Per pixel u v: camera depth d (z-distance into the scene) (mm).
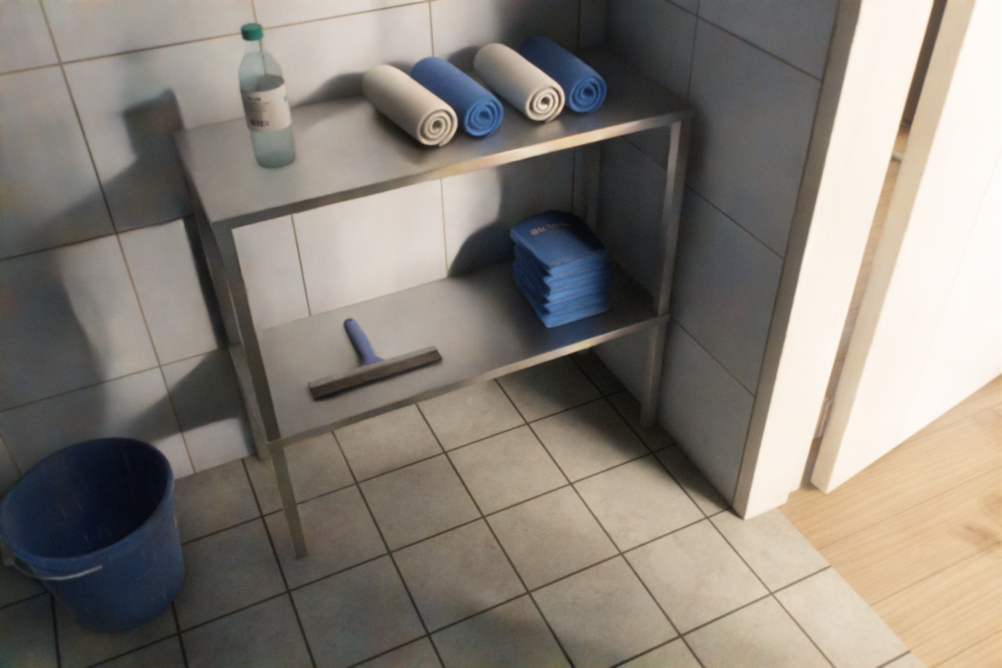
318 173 1379
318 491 1884
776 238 1464
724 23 1431
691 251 1702
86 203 1505
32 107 1386
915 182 1406
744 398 1679
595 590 1682
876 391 1719
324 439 2003
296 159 1416
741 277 1581
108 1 1351
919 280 1578
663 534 1782
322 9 1497
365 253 1804
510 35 1674
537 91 1466
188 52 1442
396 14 1557
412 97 1425
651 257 1843
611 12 1721
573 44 1744
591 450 1964
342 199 1344
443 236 1865
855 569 1710
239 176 1376
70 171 1465
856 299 2377
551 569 1721
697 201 1638
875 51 1230
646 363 1913
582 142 1480
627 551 1751
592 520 1812
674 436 1970
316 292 1805
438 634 1615
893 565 1716
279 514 1837
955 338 1826
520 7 1651
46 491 1634
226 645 1604
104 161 1479
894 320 1601
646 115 1520
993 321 1909
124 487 1717
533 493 1870
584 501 1851
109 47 1387
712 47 1475
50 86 1382
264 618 1646
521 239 1785
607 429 2013
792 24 1296
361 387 1655
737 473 1776
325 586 1699
